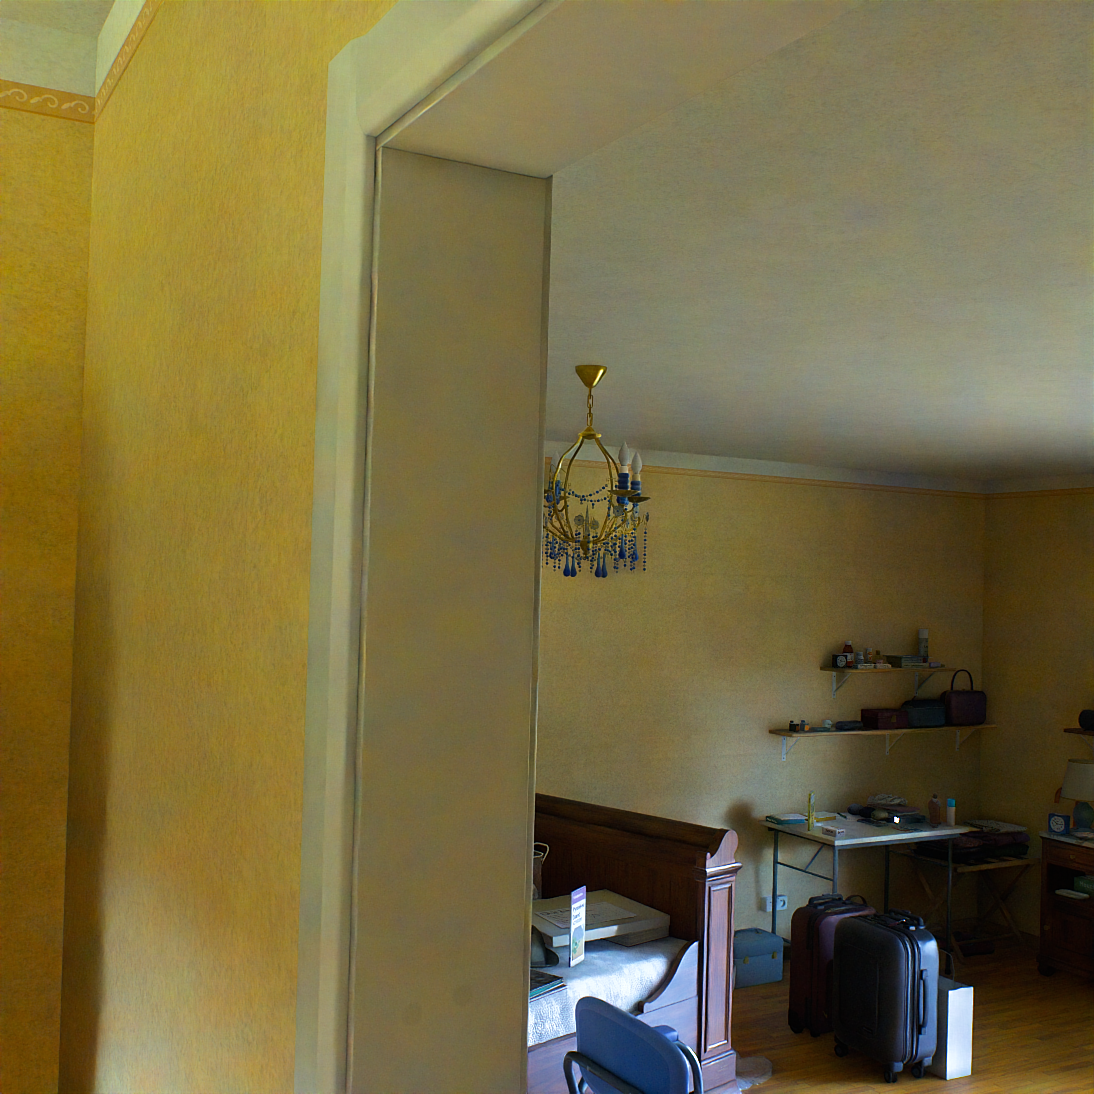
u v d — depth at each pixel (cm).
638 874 481.2
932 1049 477.9
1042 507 670.4
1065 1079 483.3
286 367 79.1
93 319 146.5
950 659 690.4
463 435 68.2
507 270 69.6
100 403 139.8
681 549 605.1
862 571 660.3
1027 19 140.2
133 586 119.3
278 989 75.7
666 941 456.3
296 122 79.4
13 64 147.5
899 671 647.2
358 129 66.6
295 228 78.6
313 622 68.8
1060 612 657.8
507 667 69.3
